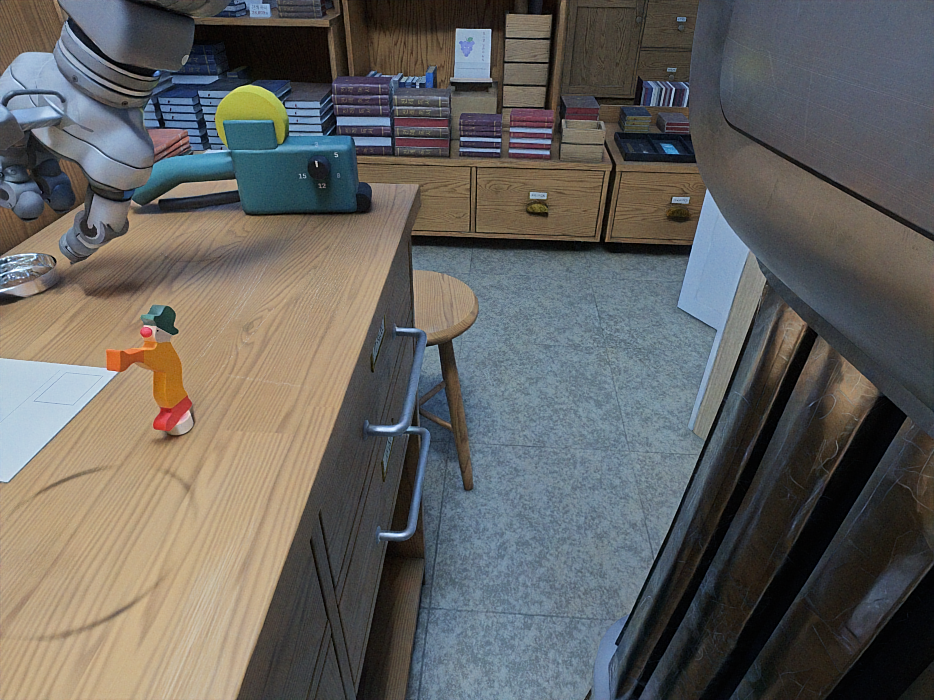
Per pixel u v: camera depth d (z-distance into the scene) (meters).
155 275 0.532
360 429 0.514
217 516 0.316
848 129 0.134
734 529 0.269
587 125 2.170
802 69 0.147
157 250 0.573
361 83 2.034
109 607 0.273
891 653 0.213
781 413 0.250
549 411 1.594
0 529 0.308
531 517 1.306
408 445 0.948
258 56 2.498
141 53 0.380
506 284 2.162
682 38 4.059
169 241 0.590
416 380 0.585
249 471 0.342
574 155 2.121
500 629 1.096
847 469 0.211
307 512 0.328
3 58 0.563
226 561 0.293
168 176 0.618
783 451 0.233
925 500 0.171
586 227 2.254
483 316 1.982
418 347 0.629
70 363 0.424
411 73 2.498
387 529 0.683
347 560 0.487
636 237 2.265
